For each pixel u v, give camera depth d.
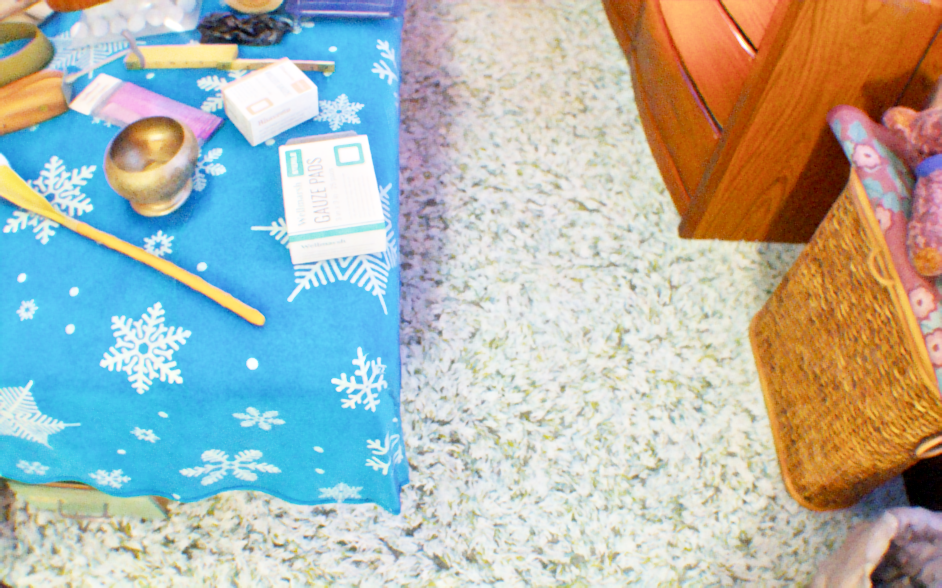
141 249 0.840
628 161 1.918
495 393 1.520
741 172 1.577
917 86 1.334
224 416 0.861
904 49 1.248
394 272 0.921
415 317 1.607
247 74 1.044
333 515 1.351
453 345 1.575
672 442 1.505
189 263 0.853
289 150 0.905
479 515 1.386
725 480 1.467
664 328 1.646
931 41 1.211
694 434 1.519
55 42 1.070
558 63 2.115
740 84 1.405
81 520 1.267
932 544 1.118
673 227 1.801
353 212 0.862
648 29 1.857
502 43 2.146
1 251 0.835
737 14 1.353
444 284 1.653
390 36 1.146
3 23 1.020
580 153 1.912
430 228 1.734
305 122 0.996
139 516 1.260
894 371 1.088
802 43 1.254
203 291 0.822
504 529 1.368
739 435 1.517
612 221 1.808
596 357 1.597
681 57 1.635
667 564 1.354
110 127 0.965
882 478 1.282
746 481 1.462
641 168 1.907
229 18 1.080
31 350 0.773
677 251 1.772
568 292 1.681
